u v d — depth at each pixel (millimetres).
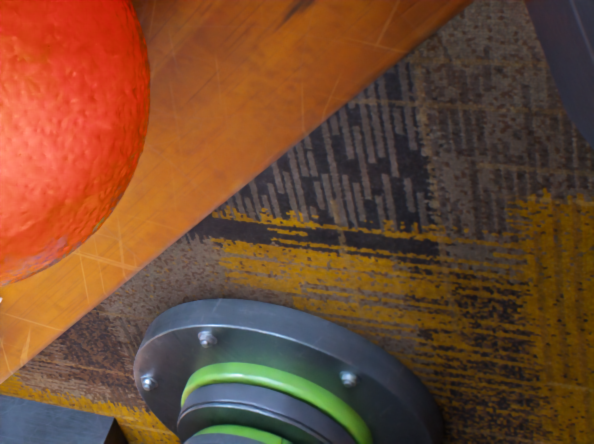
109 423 2126
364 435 1734
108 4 237
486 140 1316
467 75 1260
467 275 1491
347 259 1555
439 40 1240
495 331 1551
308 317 1669
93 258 359
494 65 1237
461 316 1554
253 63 274
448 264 1489
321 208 1500
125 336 1911
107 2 237
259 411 1697
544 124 1270
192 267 1700
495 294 1498
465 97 1282
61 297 383
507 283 1474
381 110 1340
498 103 1272
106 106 233
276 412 1693
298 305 1671
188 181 315
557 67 89
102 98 232
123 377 2012
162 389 1891
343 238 1527
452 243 1458
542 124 1271
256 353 1710
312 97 275
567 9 79
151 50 284
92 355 1997
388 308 1599
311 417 1694
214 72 281
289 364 1699
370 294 1591
